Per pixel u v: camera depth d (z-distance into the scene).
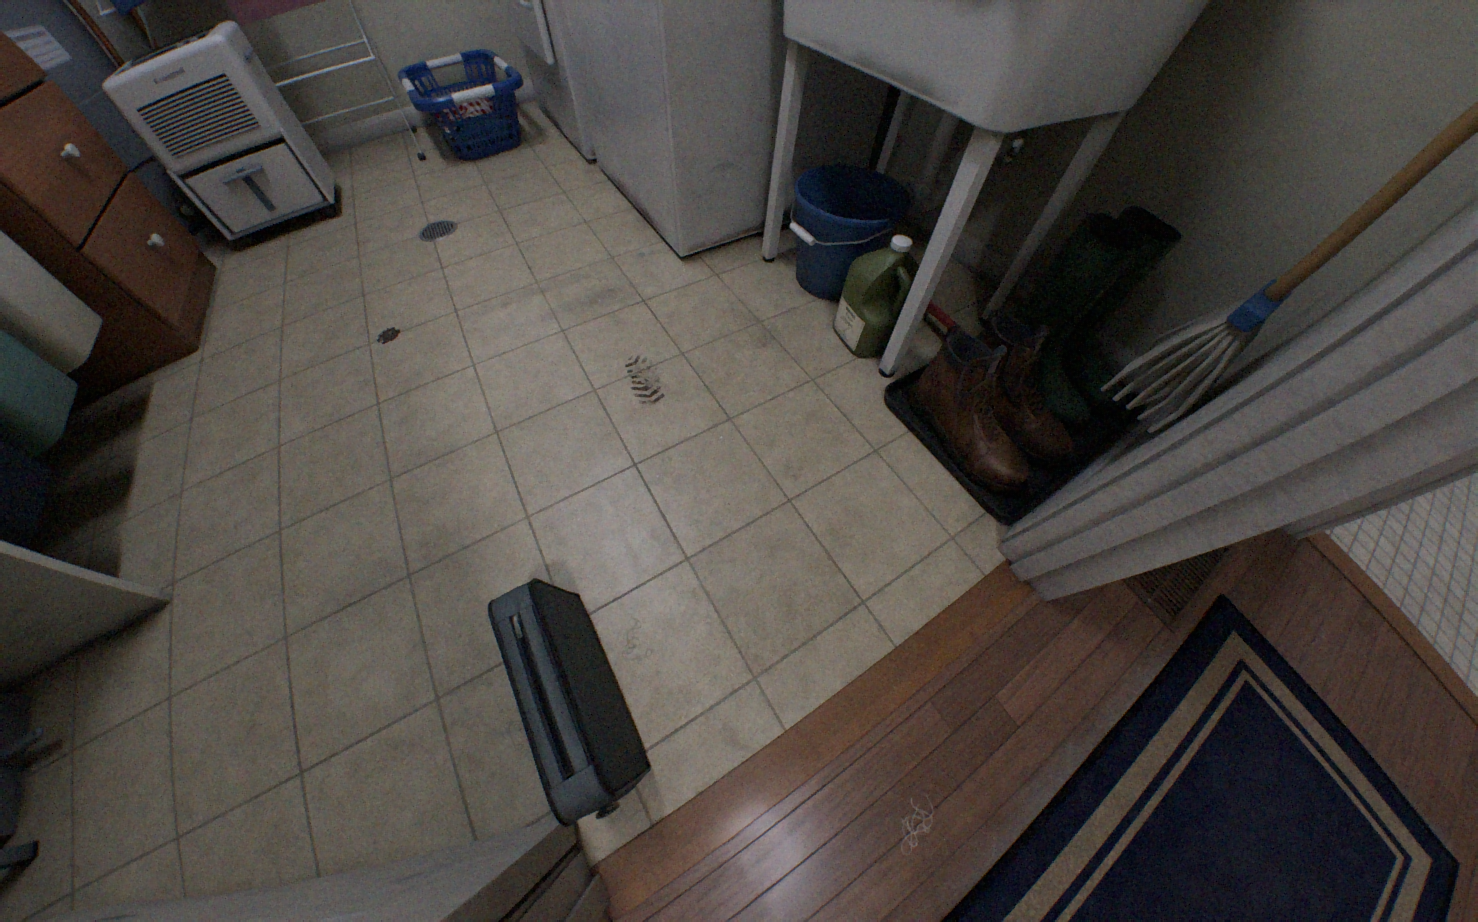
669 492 0.804
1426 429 0.256
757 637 0.674
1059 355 0.875
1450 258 0.218
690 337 1.021
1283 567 0.754
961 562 0.749
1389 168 0.474
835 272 1.017
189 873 0.459
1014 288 0.982
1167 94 0.677
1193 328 0.542
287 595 0.673
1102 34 0.452
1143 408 0.919
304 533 0.733
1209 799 0.551
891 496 0.814
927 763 0.588
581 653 0.539
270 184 1.117
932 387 0.838
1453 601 0.711
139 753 0.526
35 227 0.592
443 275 1.129
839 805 0.560
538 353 0.981
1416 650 0.657
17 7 0.627
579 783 0.410
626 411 0.900
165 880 0.448
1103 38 0.459
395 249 1.194
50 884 0.414
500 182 1.405
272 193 1.136
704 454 0.850
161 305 0.871
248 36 1.160
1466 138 0.265
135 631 0.619
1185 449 0.430
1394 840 0.496
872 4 0.558
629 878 0.508
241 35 0.926
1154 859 0.516
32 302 0.574
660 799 0.558
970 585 0.727
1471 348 0.213
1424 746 0.570
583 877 0.487
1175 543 0.479
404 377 0.933
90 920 0.343
